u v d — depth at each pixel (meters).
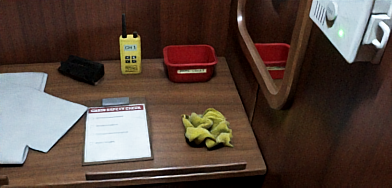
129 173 0.812
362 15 0.404
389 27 0.415
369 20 0.410
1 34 1.080
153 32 1.151
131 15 1.108
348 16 0.430
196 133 0.872
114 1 1.074
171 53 1.139
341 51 0.451
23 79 1.066
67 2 1.054
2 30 1.073
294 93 0.692
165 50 1.110
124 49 1.073
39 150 0.860
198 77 1.098
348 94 0.520
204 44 1.202
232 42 1.138
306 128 0.660
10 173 0.812
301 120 0.679
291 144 0.729
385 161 0.442
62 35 1.113
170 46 1.129
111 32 1.131
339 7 0.449
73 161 0.851
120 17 1.106
